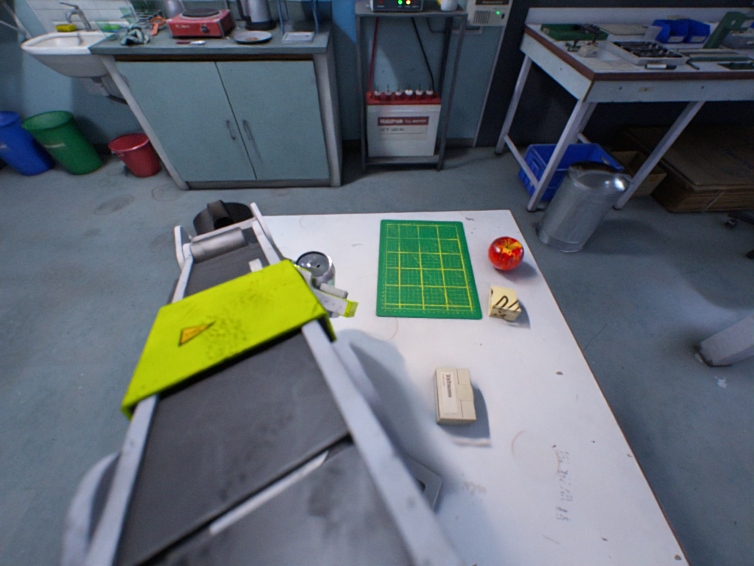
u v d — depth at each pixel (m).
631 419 1.198
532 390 0.524
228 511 0.063
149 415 0.089
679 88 1.440
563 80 1.592
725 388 1.280
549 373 0.543
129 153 2.061
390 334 0.590
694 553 0.950
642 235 1.882
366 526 0.053
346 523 0.054
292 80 1.625
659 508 0.422
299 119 1.784
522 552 0.391
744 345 1.210
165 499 0.067
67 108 2.170
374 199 2.090
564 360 0.559
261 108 1.726
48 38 1.731
